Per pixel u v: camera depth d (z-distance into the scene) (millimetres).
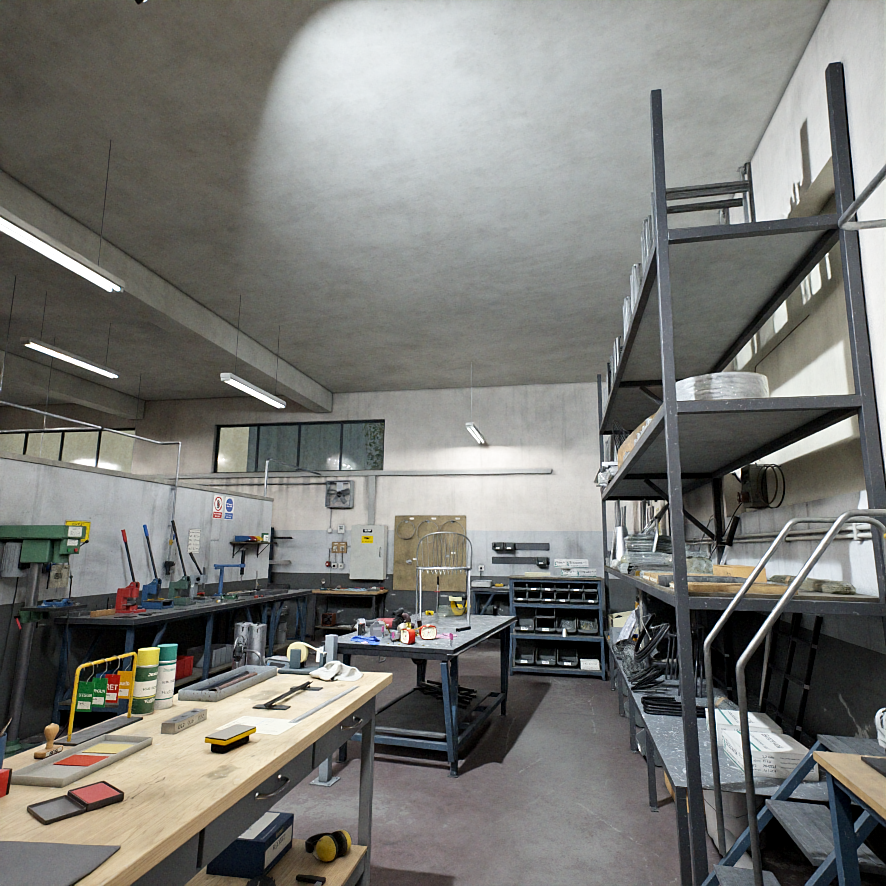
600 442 7687
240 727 1684
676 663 4602
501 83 3517
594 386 9620
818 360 3516
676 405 2746
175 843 1169
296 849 2393
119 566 5531
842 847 1651
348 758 4118
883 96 2530
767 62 3378
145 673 1965
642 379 5395
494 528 9539
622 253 5482
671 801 3497
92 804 1259
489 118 3796
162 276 6059
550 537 9348
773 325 4231
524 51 3298
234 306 6777
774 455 4265
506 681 5336
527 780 3762
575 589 6980
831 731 3150
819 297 3490
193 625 6591
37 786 1389
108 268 5384
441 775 3826
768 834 3131
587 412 9570
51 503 4829
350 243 5345
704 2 3018
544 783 3719
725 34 3198
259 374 8193
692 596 2637
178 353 8451
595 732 4763
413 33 3192
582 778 3811
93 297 6602
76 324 7412
